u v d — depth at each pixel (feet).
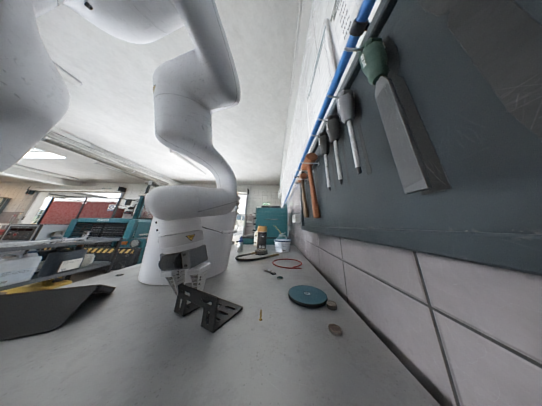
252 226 17.902
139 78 5.450
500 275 0.339
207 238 1.341
